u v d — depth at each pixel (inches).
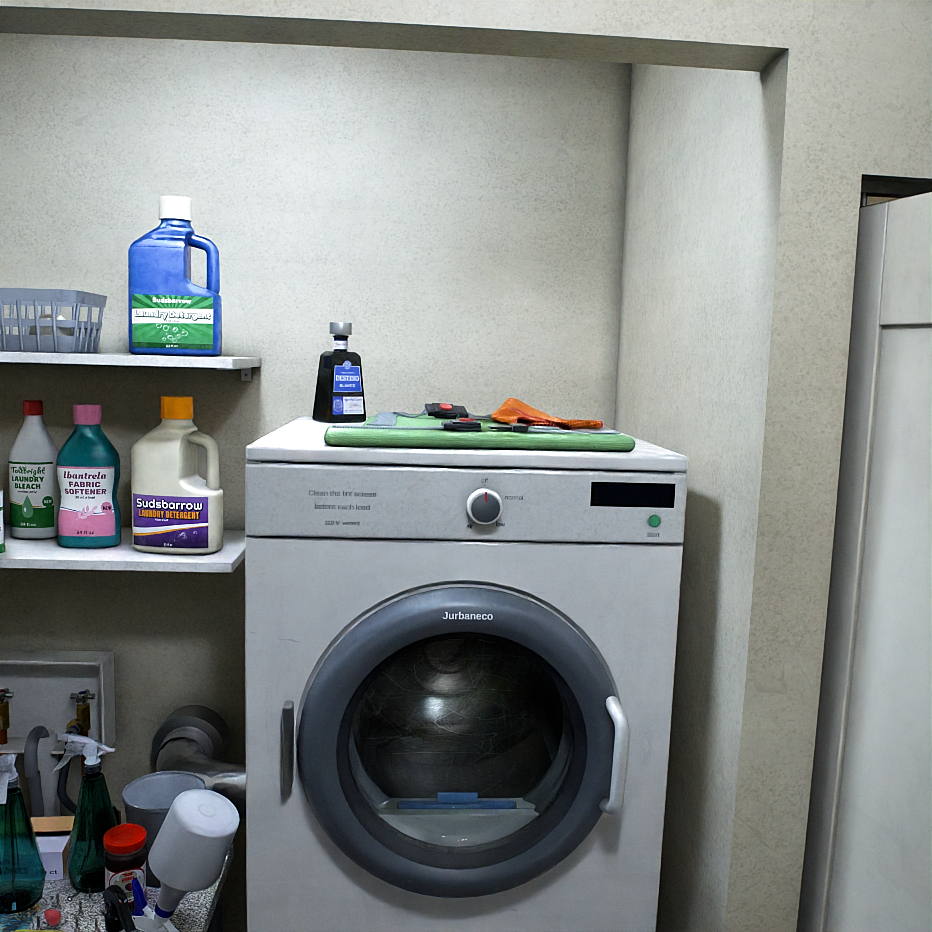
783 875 45.51
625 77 70.65
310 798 47.15
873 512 42.38
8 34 67.26
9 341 60.53
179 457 62.53
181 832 50.11
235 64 68.64
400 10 39.17
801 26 40.36
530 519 47.42
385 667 47.09
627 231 70.92
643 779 49.82
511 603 46.64
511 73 70.06
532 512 47.38
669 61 43.01
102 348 70.61
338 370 61.52
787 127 40.88
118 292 70.17
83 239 69.50
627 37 40.02
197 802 52.19
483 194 71.07
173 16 39.05
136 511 63.40
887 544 41.47
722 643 47.42
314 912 49.54
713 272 50.32
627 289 70.51
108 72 68.09
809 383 42.42
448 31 40.07
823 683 45.47
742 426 45.39
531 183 71.20
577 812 47.90
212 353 63.70
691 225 54.50
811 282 41.83
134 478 63.24
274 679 47.75
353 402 62.40
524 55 42.96
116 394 71.12
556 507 47.43
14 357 58.87
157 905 52.85
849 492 43.63
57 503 67.52
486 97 70.16
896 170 41.44
